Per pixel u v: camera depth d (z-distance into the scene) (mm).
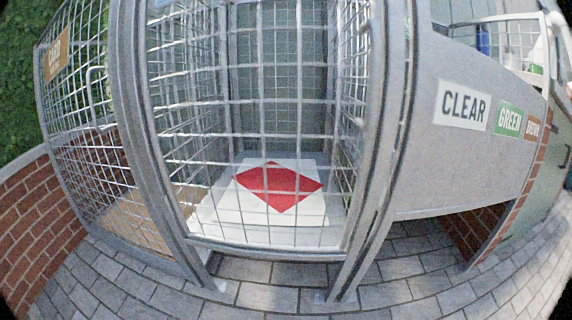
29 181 248
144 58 211
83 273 360
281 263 609
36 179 291
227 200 500
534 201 235
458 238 525
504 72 139
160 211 345
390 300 411
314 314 415
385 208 273
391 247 625
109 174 779
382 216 280
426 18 145
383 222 280
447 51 160
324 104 765
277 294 488
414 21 157
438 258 506
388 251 609
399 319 336
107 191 754
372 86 162
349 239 324
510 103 156
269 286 517
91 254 467
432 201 258
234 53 667
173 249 390
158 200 315
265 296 480
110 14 169
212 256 624
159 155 277
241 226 415
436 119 202
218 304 439
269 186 565
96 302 282
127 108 249
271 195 522
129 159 282
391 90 194
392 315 358
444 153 220
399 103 199
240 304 447
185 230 351
